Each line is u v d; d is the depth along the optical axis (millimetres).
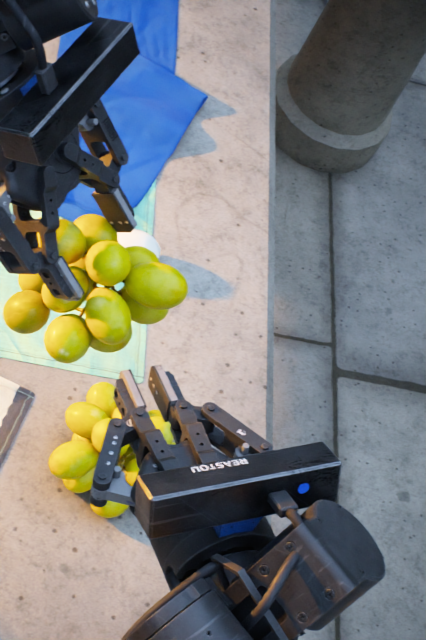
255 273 1413
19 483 1222
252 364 1355
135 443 883
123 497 836
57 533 1208
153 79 1500
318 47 2417
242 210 1451
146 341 1335
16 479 1223
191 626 688
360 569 726
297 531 715
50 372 1288
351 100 2439
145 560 1217
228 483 748
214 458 847
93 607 1182
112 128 944
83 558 1202
